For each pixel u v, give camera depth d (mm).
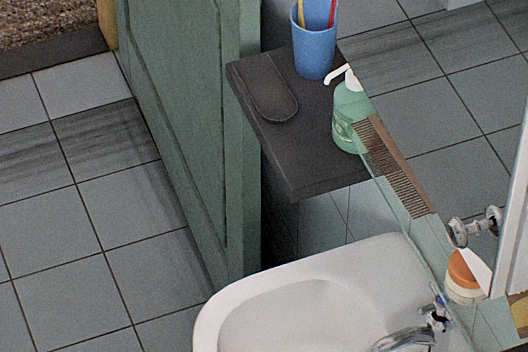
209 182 2862
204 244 3074
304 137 2106
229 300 2073
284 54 2211
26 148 3355
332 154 2086
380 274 2102
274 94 2159
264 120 2126
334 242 2547
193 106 2819
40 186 3284
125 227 3212
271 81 2176
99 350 3010
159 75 3090
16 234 3199
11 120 3410
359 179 2084
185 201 3162
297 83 2173
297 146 2095
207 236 3016
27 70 3503
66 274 3131
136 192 3274
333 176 2060
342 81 2039
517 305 1725
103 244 3182
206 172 2866
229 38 2360
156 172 3310
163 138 3225
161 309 3074
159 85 3122
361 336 2123
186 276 3128
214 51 2512
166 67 2988
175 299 3091
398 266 2111
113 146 3359
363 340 2122
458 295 1727
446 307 1890
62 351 3008
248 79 2178
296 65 2175
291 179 2057
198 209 3035
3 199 3260
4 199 3260
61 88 3474
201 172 2916
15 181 3293
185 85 2842
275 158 2082
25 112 3425
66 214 3234
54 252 3168
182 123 2978
